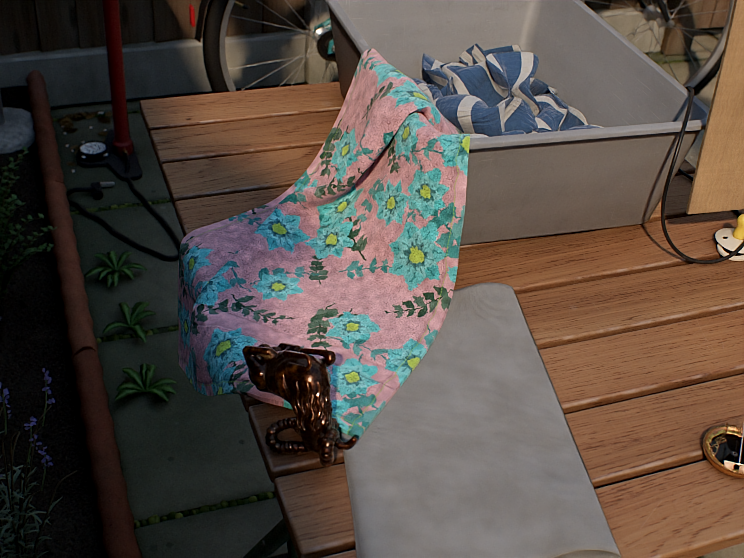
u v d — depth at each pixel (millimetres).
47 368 1672
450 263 834
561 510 667
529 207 923
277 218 906
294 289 857
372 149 869
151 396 1758
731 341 850
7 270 1704
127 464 1625
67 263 1838
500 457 717
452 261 833
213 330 811
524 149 866
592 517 666
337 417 732
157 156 1043
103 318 1922
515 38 1223
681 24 3123
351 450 713
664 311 878
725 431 750
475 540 654
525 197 911
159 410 1731
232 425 1716
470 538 655
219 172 1015
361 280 870
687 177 1072
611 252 948
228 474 1625
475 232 927
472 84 1134
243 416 1735
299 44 2737
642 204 966
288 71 2776
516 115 1074
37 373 1664
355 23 1152
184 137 1069
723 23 3289
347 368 774
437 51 1200
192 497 1580
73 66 2549
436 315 826
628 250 953
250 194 985
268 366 710
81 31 2526
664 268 933
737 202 932
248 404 754
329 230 911
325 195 894
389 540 649
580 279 913
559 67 1160
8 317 1781
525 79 1128
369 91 928
